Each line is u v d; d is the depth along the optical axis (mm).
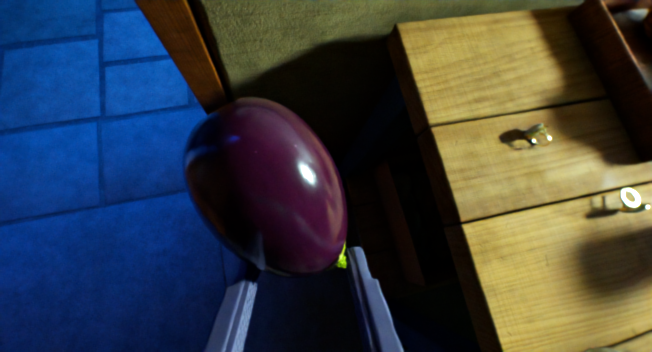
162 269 984
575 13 398
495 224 320
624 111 367
